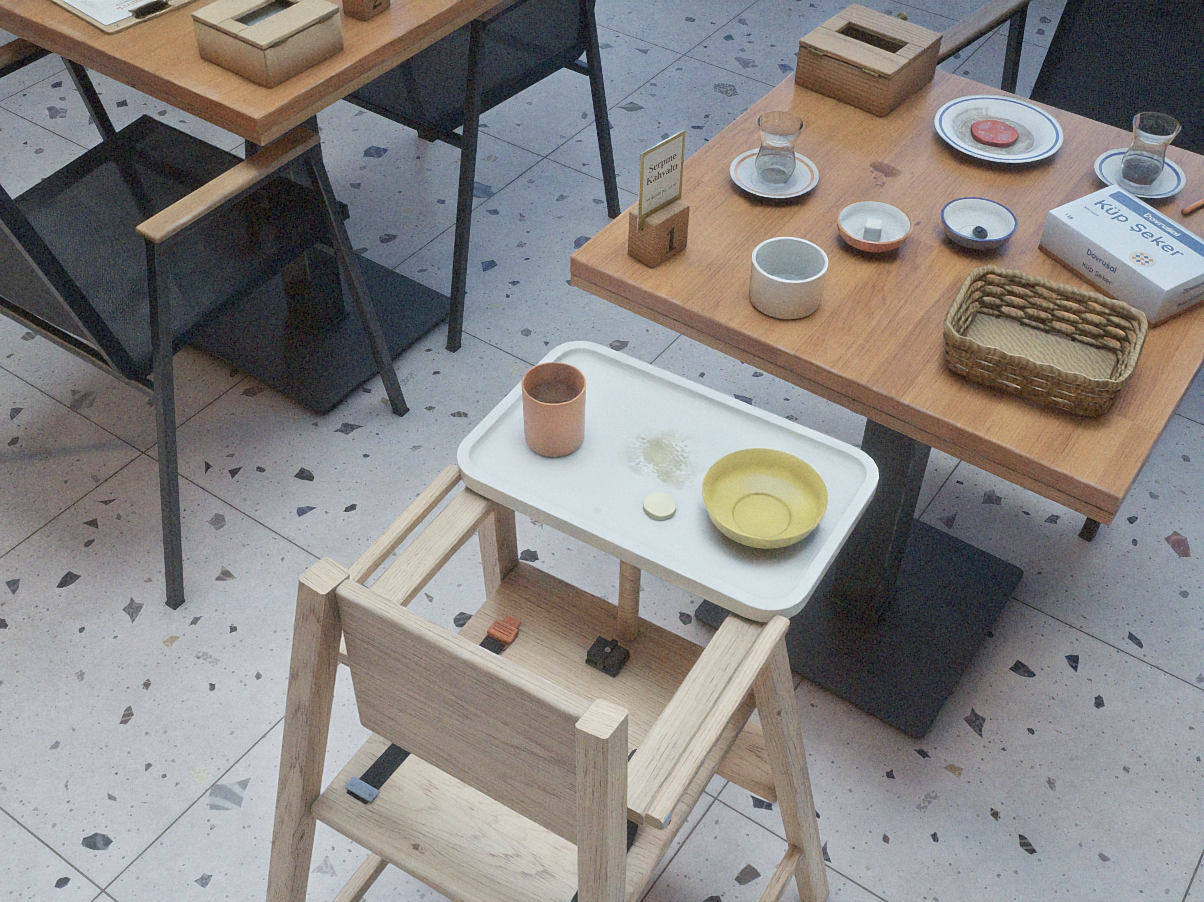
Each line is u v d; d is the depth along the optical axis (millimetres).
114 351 1883
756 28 3590
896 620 2148
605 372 1454
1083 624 2174
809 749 1998
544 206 2984
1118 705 2064
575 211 2972
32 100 3262
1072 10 2410
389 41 1982
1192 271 1522
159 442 1989
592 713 1016
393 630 1088
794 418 2509
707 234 1650
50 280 1737
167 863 1849
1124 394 1454
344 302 2698
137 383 1963
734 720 1368
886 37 1886
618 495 1324
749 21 3617
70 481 2360
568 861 1254
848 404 1490
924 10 3680
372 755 1331
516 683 1038
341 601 1105
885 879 1852
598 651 1406
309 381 2528
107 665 2083
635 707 1377
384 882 1835
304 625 1122
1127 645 2146
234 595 2185
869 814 1922
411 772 1318
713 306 1550
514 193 3018
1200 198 1725
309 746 1219
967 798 1944
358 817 1282
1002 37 3578
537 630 1445
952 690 2078
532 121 3236
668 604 2188
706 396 1415
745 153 1753
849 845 1887
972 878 1855
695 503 1319
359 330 2637
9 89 3297
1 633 2123
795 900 1827
